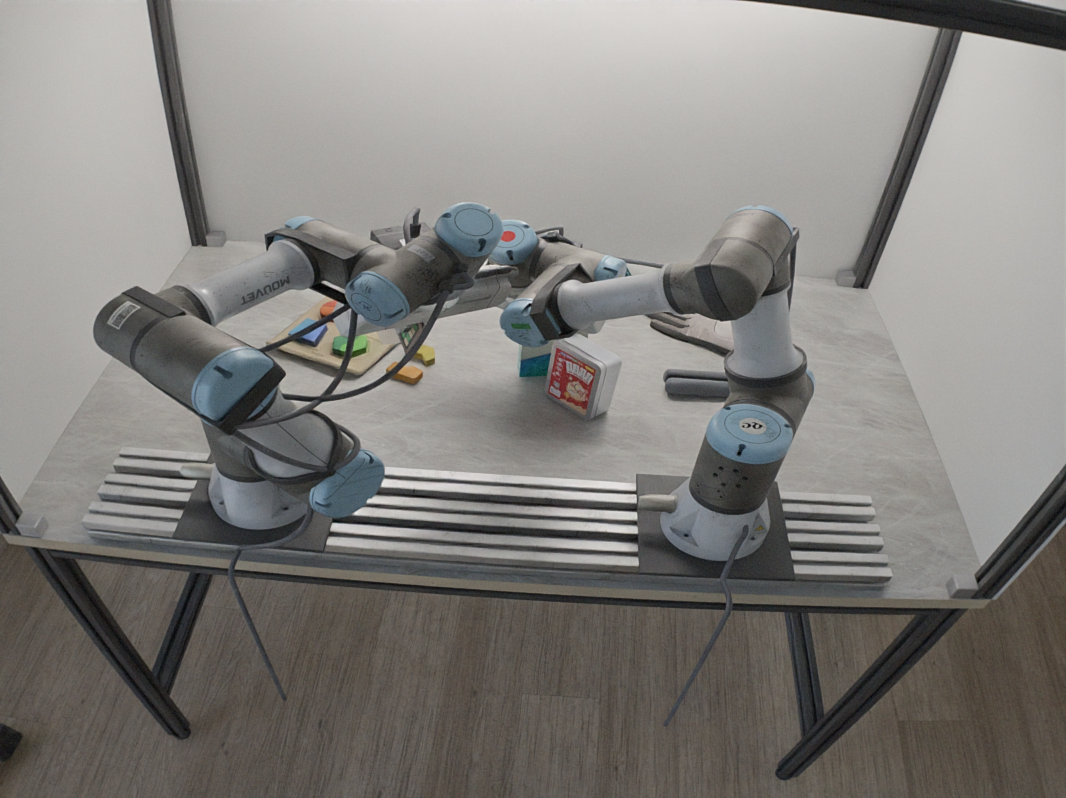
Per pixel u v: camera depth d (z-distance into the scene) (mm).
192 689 1754
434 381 1353
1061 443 948
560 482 1145
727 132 1435
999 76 1117
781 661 1891
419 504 1102
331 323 1433
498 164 1510
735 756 1699
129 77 1261
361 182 1550
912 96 1351
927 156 1377
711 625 1965
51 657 1778
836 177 1486
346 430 927
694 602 1104
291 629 1898
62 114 1089
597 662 1875
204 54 1357
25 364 1098
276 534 1042
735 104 1393
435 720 1741
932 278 1349
